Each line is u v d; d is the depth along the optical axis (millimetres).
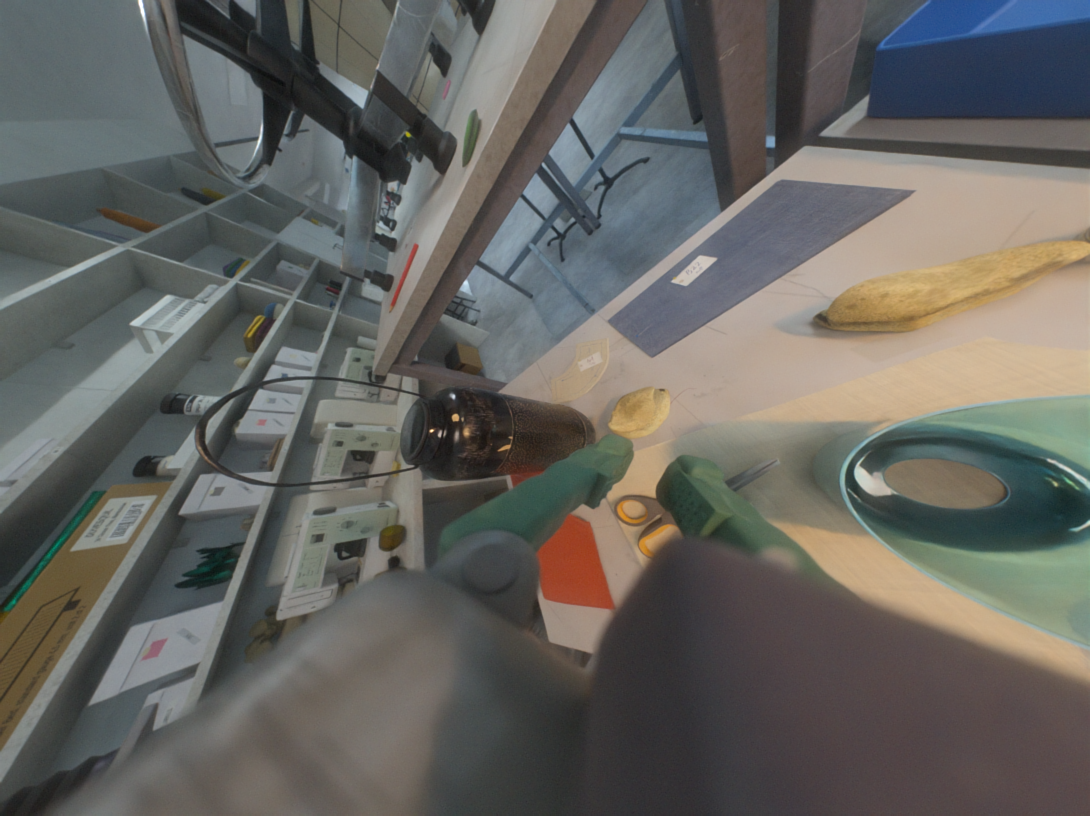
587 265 1493
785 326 228
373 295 1843
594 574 305
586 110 1882
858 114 223
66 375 948
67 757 572
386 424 1250
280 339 1496
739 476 221
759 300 247
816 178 235
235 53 290
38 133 1256
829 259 216
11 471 651
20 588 566
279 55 339
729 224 280
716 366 263
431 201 380
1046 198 151
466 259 319
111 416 821
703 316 279
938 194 181
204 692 650
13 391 852
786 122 258
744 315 254
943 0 167
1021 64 147
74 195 1269
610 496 319
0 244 1051
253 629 746
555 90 205
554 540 360
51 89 1314
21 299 840
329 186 8266
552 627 341
